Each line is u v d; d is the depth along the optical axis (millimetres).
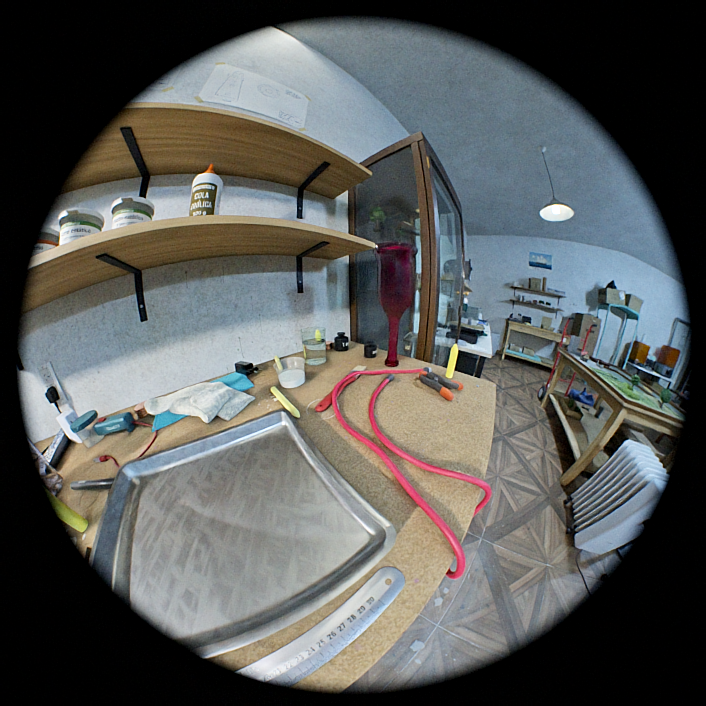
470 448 165
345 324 698
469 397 276
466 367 1740
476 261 2740
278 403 280
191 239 156
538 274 1759
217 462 137
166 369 252
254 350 448
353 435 209
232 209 262
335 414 258
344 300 659
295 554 65
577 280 1086
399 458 172
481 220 1823
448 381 315
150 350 210
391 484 139
